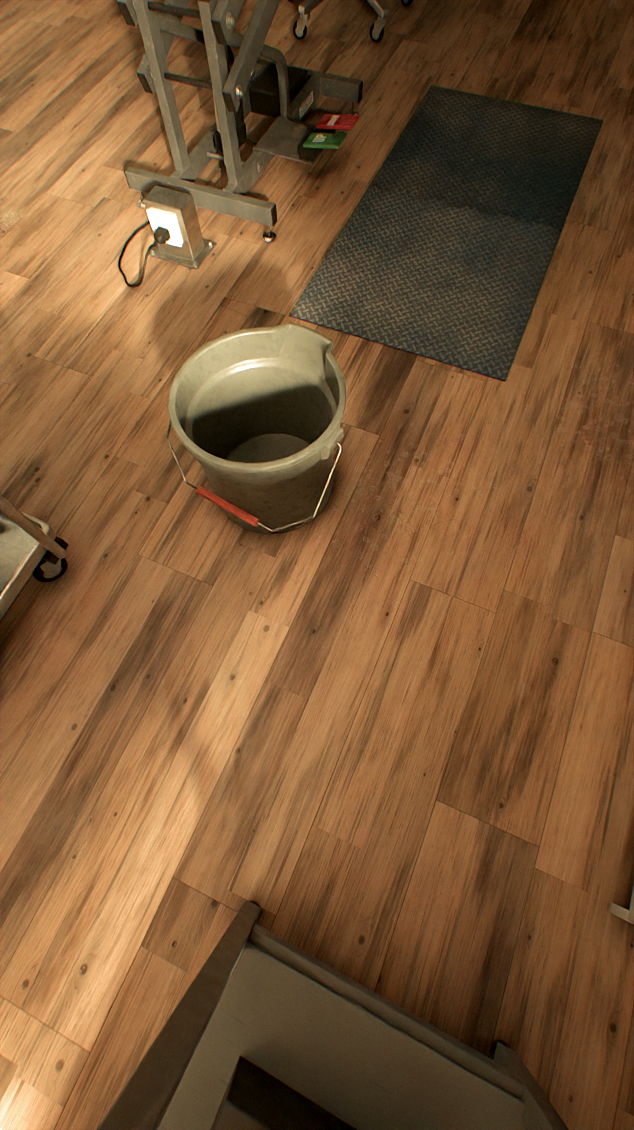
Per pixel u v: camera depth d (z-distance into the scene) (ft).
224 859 2.942
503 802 3.016
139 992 2.714
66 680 3.365
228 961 1.963
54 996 2.718
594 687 3.255
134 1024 2.663
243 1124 1.888
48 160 5.565
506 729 3.173
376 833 2.972
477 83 5.911
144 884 2.905
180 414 3.078
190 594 3.573
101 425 4.157
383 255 4.792
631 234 4.861
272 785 3.087
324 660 3.371
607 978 2.682
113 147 5.625
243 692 3.305
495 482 3.851
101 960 2.773
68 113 5.902
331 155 5.462
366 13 6.596
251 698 3.289
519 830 2.957
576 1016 2.626
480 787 3.051
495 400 4.145
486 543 3.660
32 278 4.852
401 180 5.216
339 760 3.132
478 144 5.413
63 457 4.047
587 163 5.291
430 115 5.638
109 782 3.118
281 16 6.625
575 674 3.289
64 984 2.737
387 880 2.880
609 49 6.114
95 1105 2.545
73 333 4.561
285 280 4.744
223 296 4.686
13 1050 2.637
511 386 4.196
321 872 2.904
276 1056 2.216
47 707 3.301
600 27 6.315
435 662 3.345
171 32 4.191
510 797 3.025
